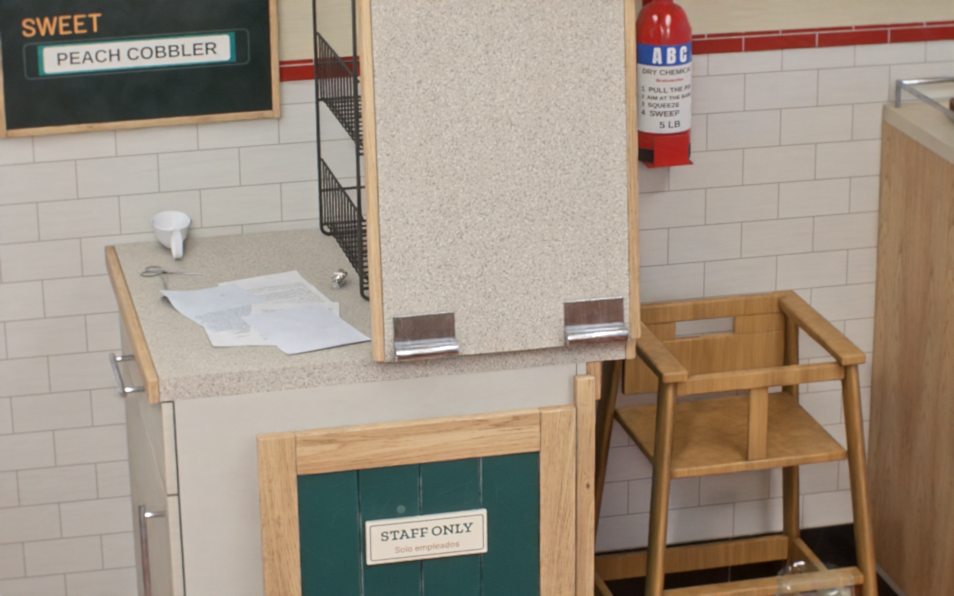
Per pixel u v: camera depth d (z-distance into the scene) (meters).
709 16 4.699
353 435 3.928
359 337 4.042
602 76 3.891
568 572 4.100
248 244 4.531
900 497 4.928
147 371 3.901
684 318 4.696
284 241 4.547
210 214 4.588
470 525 4.026
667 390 4.373
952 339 4.608
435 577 4.049
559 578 4.099
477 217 3.896
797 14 4.741
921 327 4.750
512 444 4.000
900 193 4.794
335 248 4.503
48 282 4.554
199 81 4.487
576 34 3.865
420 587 4.049
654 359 4.414
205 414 3.907
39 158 4.475
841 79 4.807
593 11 3.862
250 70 4.503
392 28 3.793
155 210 4.560
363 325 4.100
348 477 3.954
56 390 4.625
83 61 4.419
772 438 4.584
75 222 4.530
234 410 3.917
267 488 3.921
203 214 4.585
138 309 4.188
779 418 4.679
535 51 3.855
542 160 3.900
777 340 4.759
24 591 4.739
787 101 4.794
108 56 4.427
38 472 4.668
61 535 4.720
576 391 4.028
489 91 3.853
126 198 4.539
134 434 4.480
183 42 4.453
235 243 4.538
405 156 3.845
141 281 4.332
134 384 4.377
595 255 3.958
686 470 4.454
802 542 4.948
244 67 4.499
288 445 3.906
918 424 4.805
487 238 3.908
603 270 3.967
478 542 4.039
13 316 4.558
